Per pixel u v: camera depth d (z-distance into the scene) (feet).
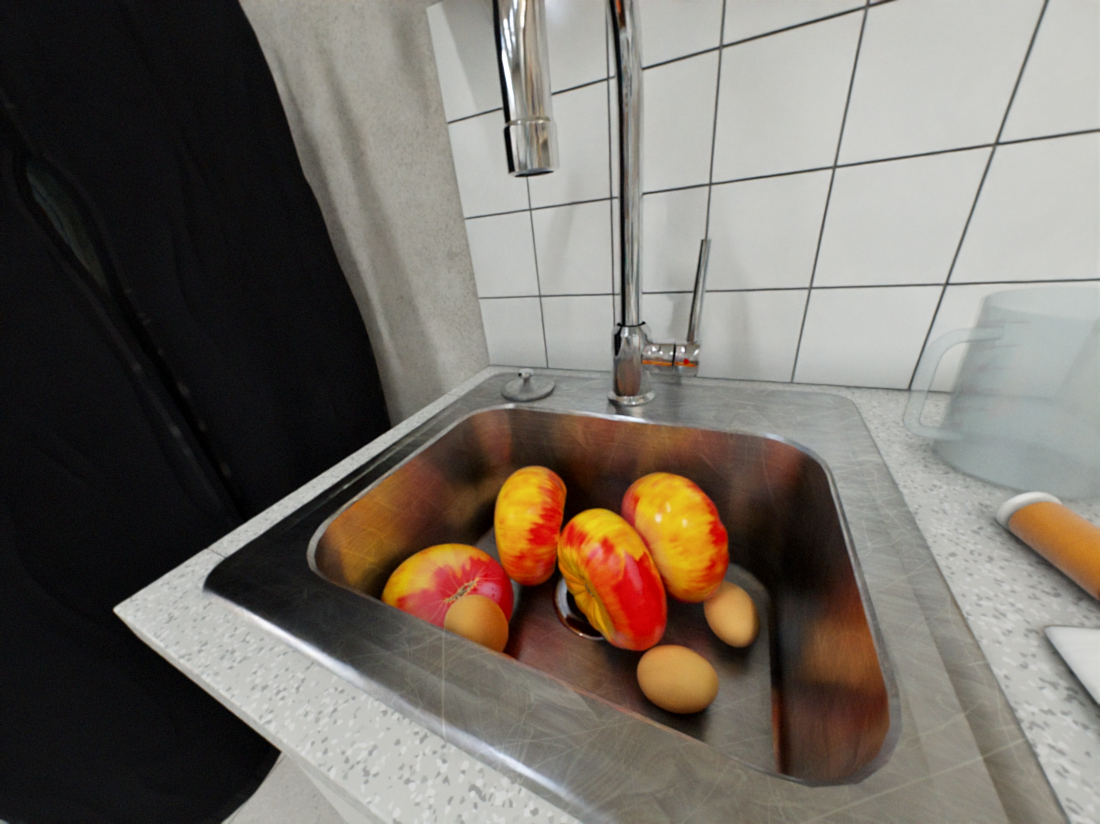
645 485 1.108
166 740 1.353
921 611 0.593
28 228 0.999
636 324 1.239
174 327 1.318
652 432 1.238
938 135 0.967
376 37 1.463
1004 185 0.958
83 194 1.110
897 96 0.967
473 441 1.453
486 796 0.460
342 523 0.987
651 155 1.241
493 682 0.568
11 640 1.027
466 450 1.427
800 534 1.023
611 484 1.386
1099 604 0.582
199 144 1.287
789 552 1.080
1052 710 0.475
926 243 1.064
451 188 1.610
